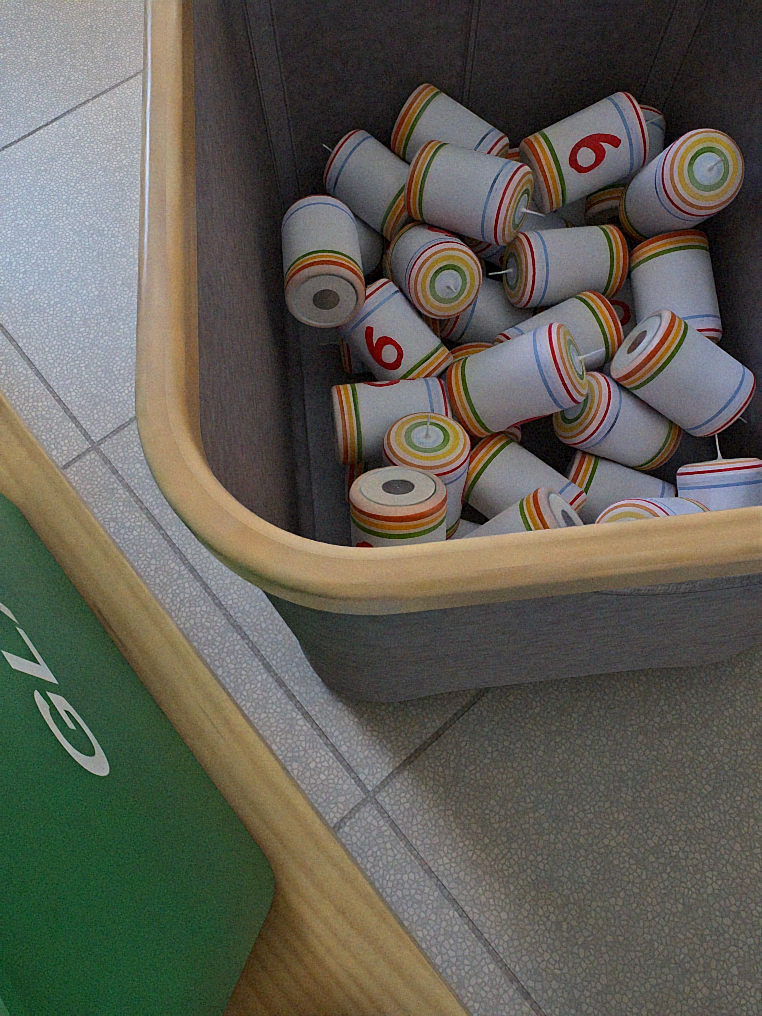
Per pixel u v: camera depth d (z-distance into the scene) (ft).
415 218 1.495
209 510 0.519
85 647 0.922
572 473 1.438
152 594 1.220
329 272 1.288
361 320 1.427
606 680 1.468
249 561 0.506
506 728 1.436
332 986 0.983
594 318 1.397
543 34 1.489
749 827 1.358
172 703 1.134
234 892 0.730
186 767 0.965
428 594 0.500
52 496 1.277
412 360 1.439
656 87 1.586
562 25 1.475
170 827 0.686
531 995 1.261
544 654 1.033
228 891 0.712
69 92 2.171
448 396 1.328
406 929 1.041
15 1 2.342
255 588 1.558
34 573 0.964
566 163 1.407
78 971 0.353
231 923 0.651
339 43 1.457
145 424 0.549
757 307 1.384
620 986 1.264
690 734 1.425
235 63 1.292
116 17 2.301
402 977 0.986
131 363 1.789
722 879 1.325
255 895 0.816
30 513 1.265
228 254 0.946
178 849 0.658
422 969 0.989
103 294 1.874
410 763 1.414
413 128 1.511
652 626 0.897
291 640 1.512
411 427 1.236
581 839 1.356
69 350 1.807
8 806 0.411
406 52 1.492
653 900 1.314
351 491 1.108
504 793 1.389
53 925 0.363
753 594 0.756
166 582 1.567
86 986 0.350
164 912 0.514
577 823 1.366
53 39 2.266
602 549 0.502
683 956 1.280
